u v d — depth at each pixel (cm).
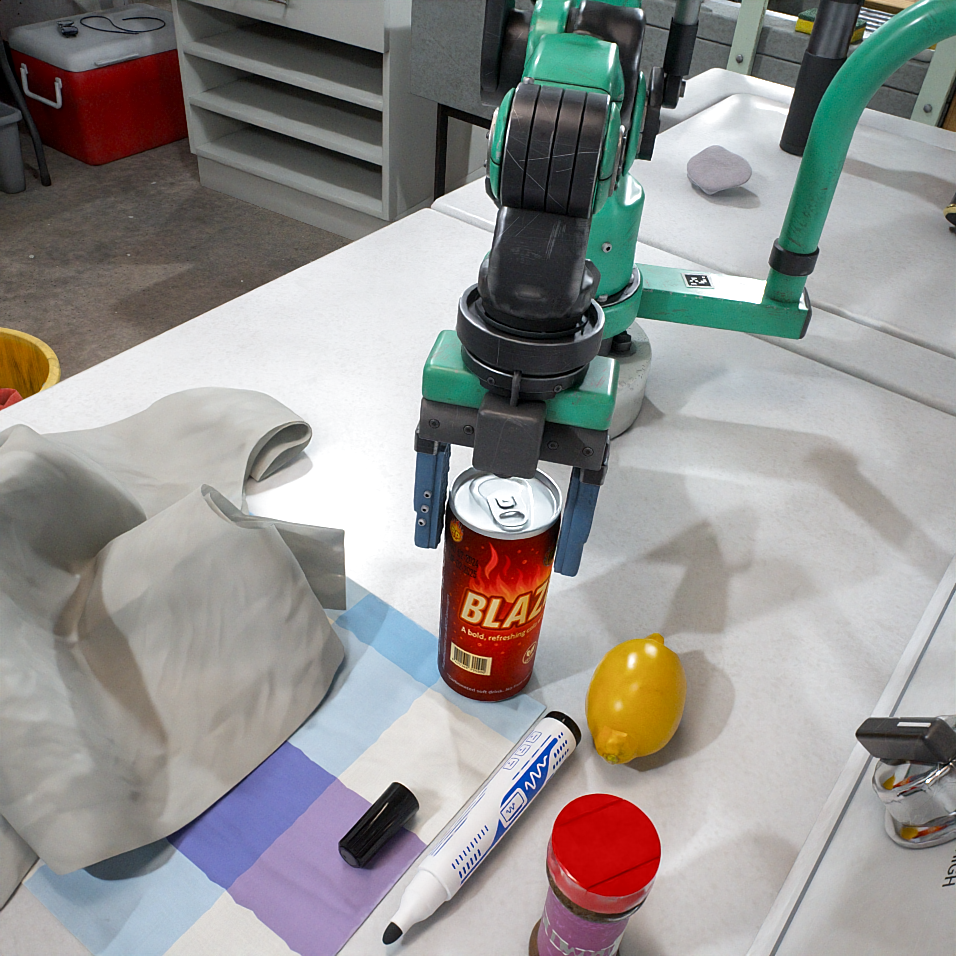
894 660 53.9
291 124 276.5
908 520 63.4
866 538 61.7
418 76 232.4
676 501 63.2
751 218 96.6
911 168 110.3
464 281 84.1
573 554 43.1
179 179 311.5
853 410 72.9
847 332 81.1
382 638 52.4
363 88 260.4
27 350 170.5
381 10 235.2
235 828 43.4
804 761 48.3
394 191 269.6
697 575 58.0
